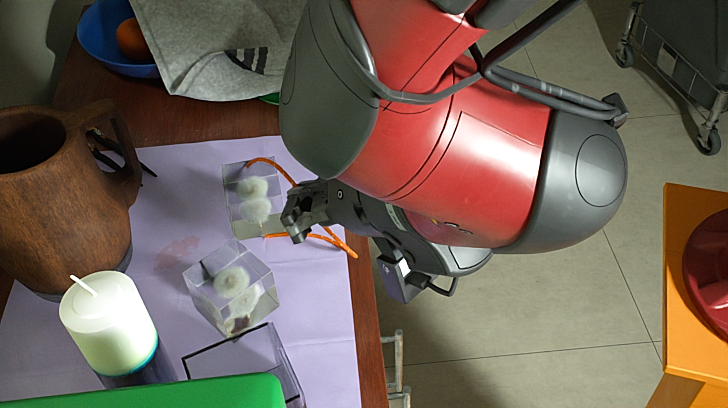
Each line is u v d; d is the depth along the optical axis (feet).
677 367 2.076
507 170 1.105
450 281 6.023
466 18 0.835
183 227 2.533
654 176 6.779
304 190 1.996
